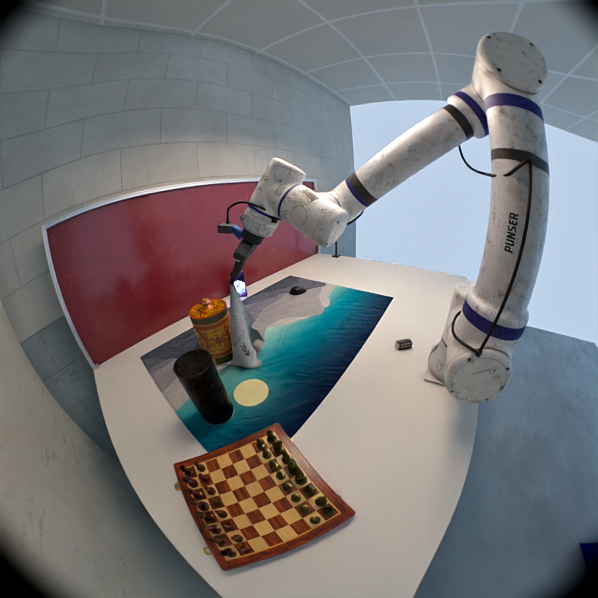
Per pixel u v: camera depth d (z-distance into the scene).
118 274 0.695
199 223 0.991
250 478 0.323
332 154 2.071
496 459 0.658
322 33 0.707
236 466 0.348
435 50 0.628
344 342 0.792
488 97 0.158
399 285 1.223
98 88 0.301
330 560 0.145
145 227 0.762
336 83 1.553
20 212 0.223
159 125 0.713
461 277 1.272
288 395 0.580
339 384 0.608
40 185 0.284
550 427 0.555
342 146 2.213
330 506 0.240
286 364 0.703
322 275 1.446
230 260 1.208
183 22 0.327
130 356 0.714
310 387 0.605
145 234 0.770
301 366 0.691
